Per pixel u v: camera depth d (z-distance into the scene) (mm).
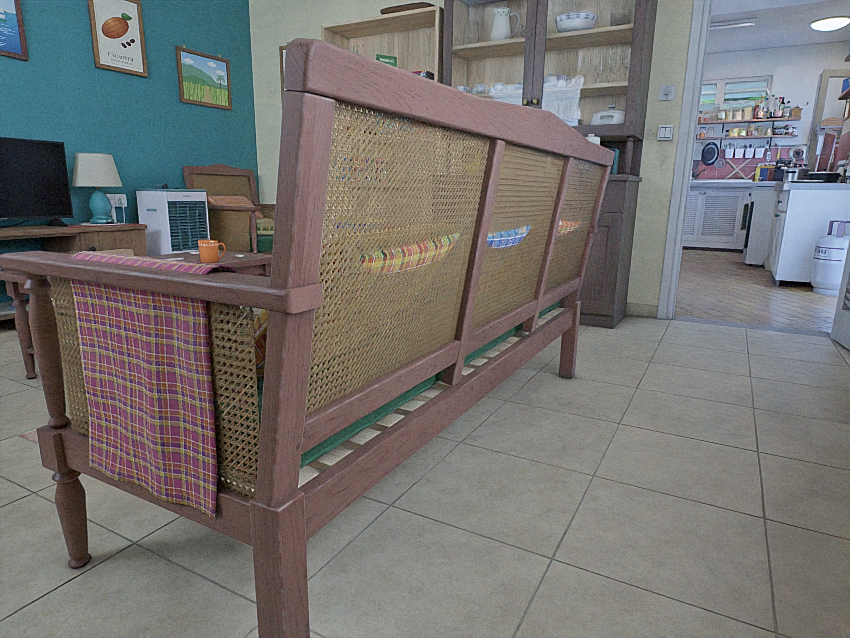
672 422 1845
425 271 991
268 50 4433
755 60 7463
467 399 1327
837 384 2246
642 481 1462
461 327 1195
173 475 861
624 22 3137
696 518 1298
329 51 600
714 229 7542
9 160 2913
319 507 850
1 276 2033
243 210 3812
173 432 848
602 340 2869
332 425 832
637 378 2283
